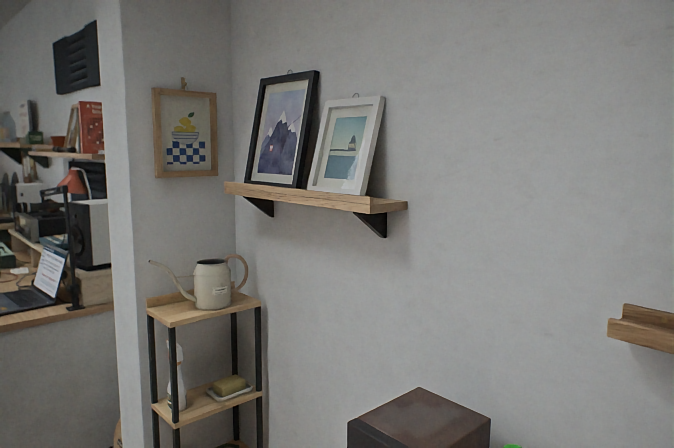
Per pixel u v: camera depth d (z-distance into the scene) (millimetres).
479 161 993
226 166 1657
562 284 893
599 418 868
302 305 1468
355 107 1215
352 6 1208
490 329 1010
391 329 1213
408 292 1162
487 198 988
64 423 2057
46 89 3331
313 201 1189
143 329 1529
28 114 3551
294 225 1460
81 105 2252
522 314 956
